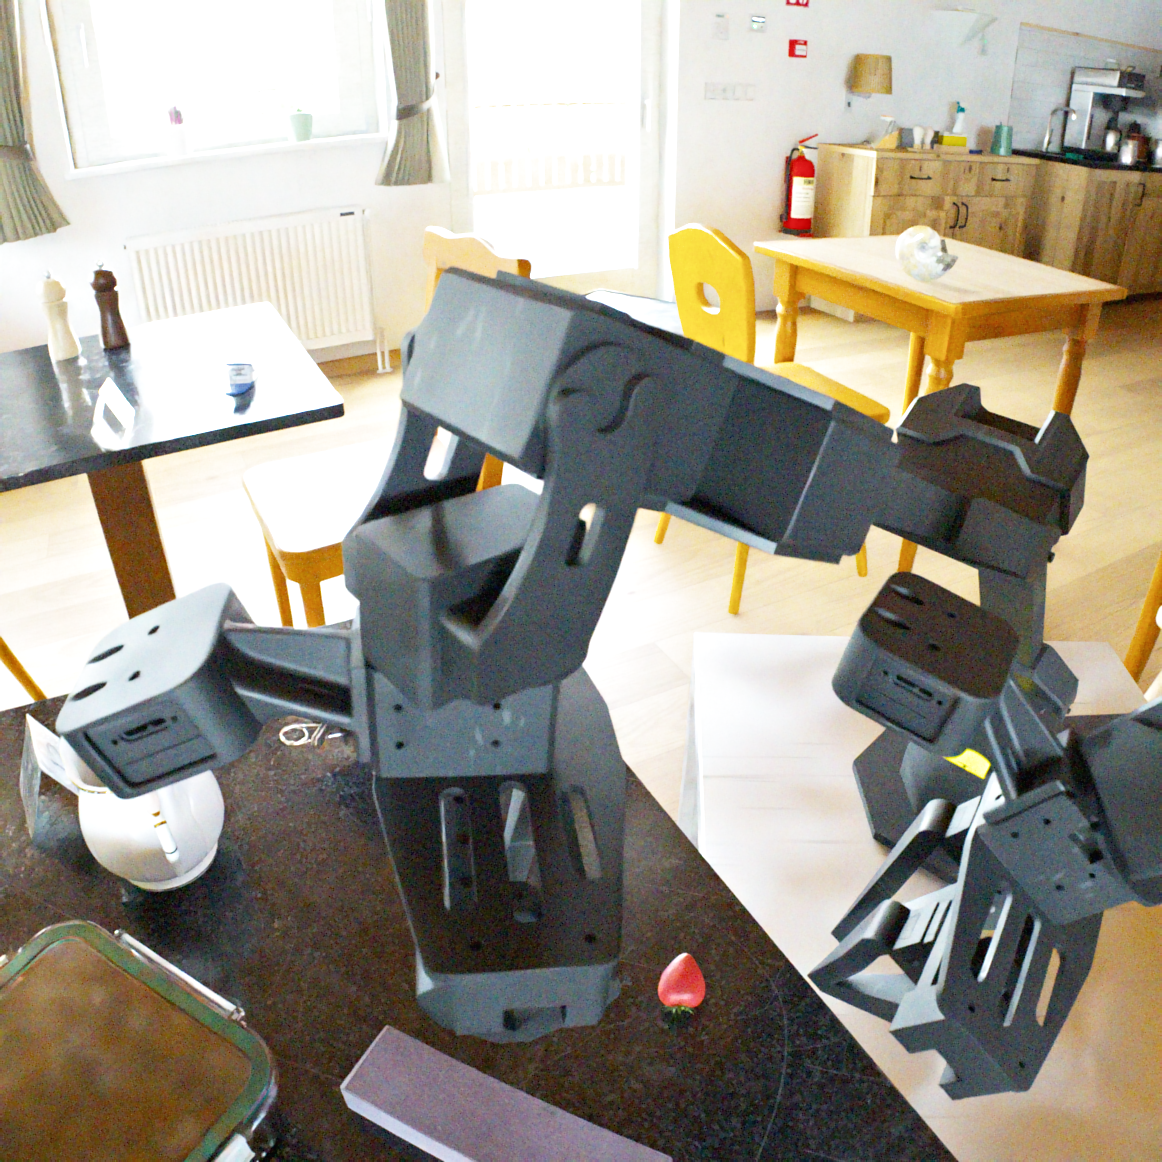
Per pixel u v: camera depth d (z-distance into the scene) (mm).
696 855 514
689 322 1976
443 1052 400
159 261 2969
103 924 455
